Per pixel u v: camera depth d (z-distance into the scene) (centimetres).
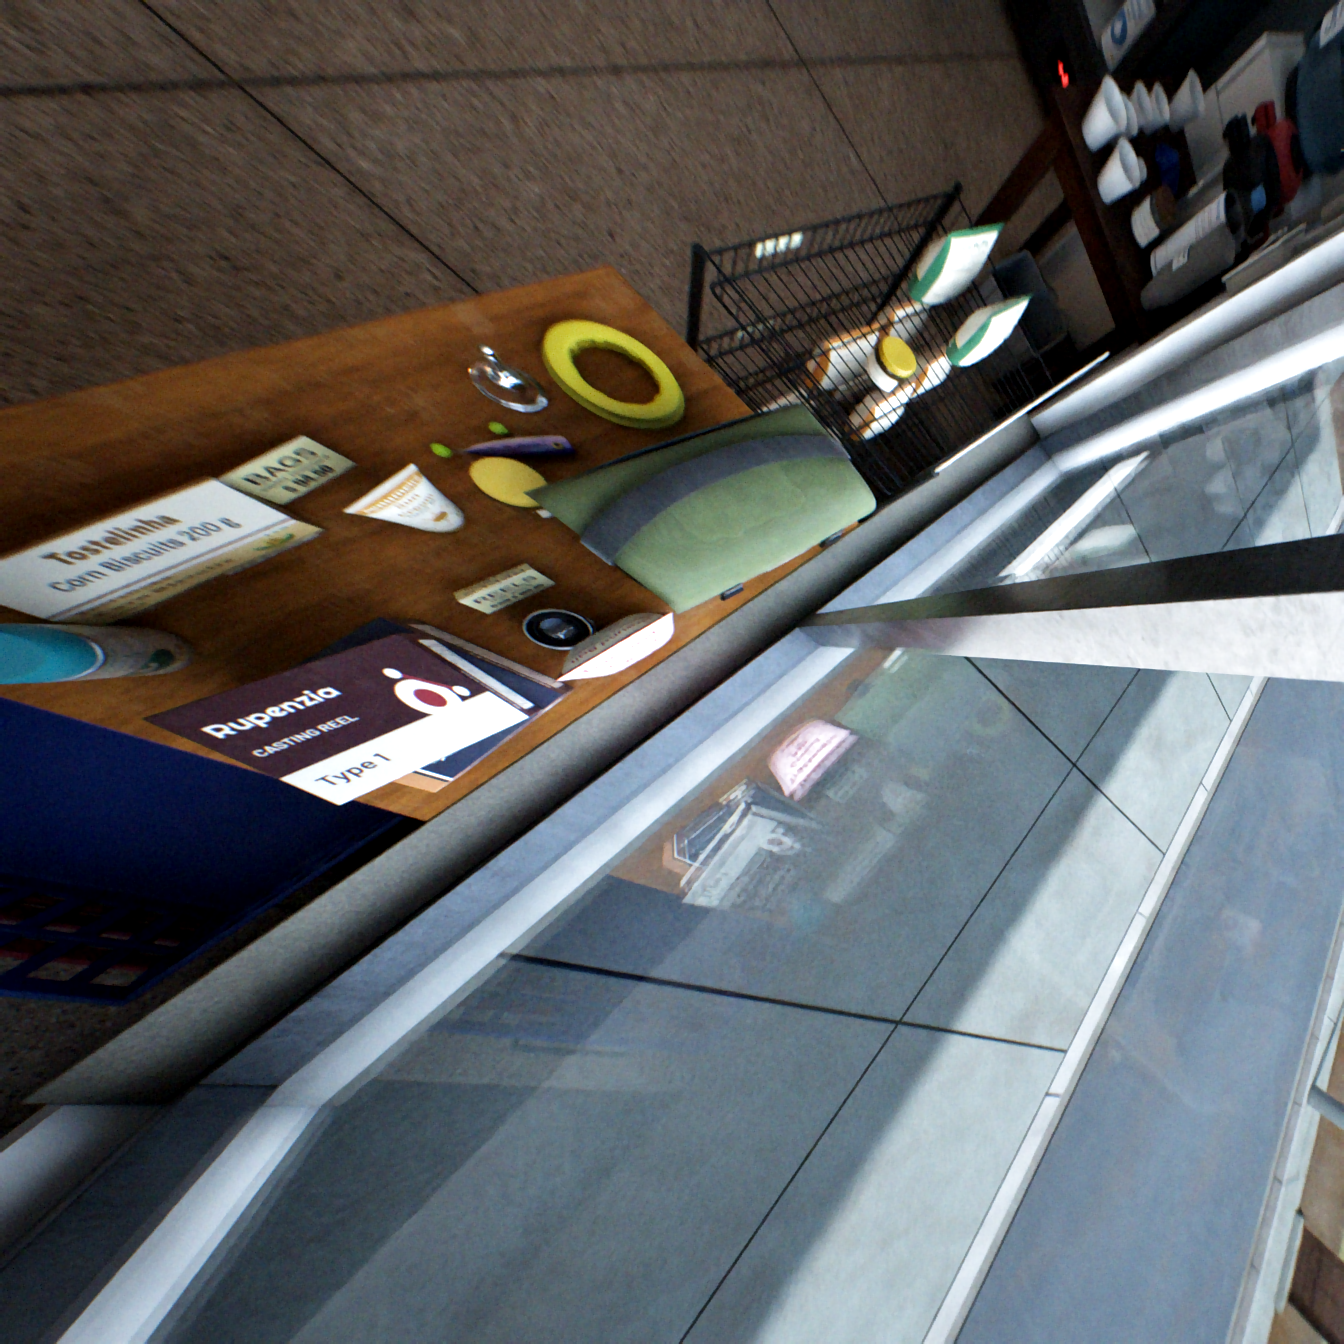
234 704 36.3
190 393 41.4
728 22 96.0
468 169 74.8
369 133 68.3
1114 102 86.3
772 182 104.1
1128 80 96.2
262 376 43.7
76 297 55.6
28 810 51.3
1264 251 71.2
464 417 52.2
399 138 70.1
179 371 40.9
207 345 61.4
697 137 94.3
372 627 44.1
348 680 39.9
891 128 121.5
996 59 141.8
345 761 40.2
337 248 67.3
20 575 34.9
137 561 37.8
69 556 36.0
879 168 120.4
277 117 63.2
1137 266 104.5
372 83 68.0
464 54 73.5
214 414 42.2
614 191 86.7
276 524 41.9
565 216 82.7
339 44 65.9
